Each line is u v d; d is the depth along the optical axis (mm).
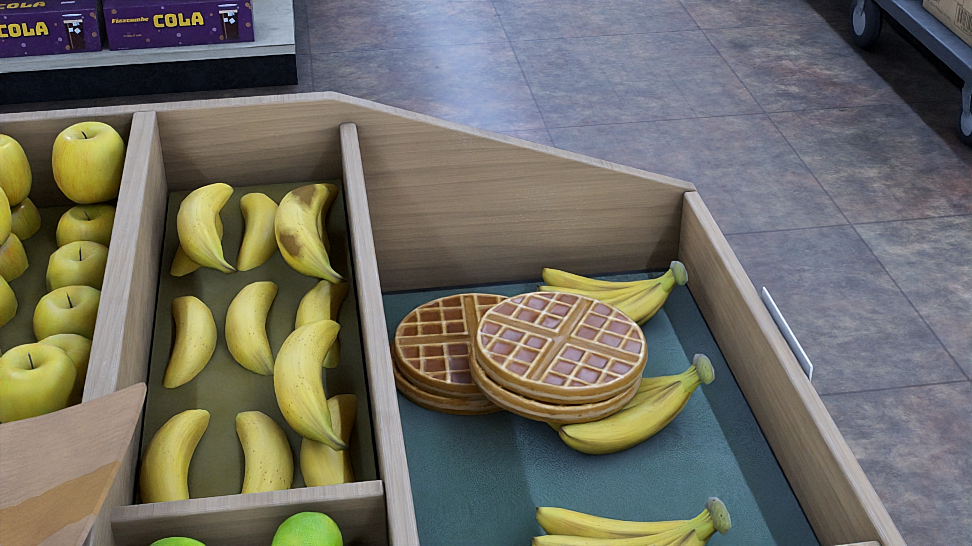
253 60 3676
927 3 3523
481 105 3608
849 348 2630
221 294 1249
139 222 1184
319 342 1093
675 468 1274
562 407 1251
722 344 1428
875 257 2924
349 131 1401
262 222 1324
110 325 1042
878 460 2339
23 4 3560
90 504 833
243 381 1132
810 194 3171
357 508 930
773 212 3097
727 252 1415
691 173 3265
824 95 3652
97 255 1258
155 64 3639
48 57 3562
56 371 1000
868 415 2448
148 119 1361
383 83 3737
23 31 3529
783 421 1254
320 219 1340
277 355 1080
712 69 3808
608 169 1502
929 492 2267
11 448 932
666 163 3311
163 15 3564
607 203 1526
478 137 1455
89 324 1182
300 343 1073
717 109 3578
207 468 1036
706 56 3889
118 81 3649
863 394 2502
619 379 1262
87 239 1313
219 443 1062
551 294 1386
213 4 3570
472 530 1203
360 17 4170
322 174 1451
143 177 1253
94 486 850
